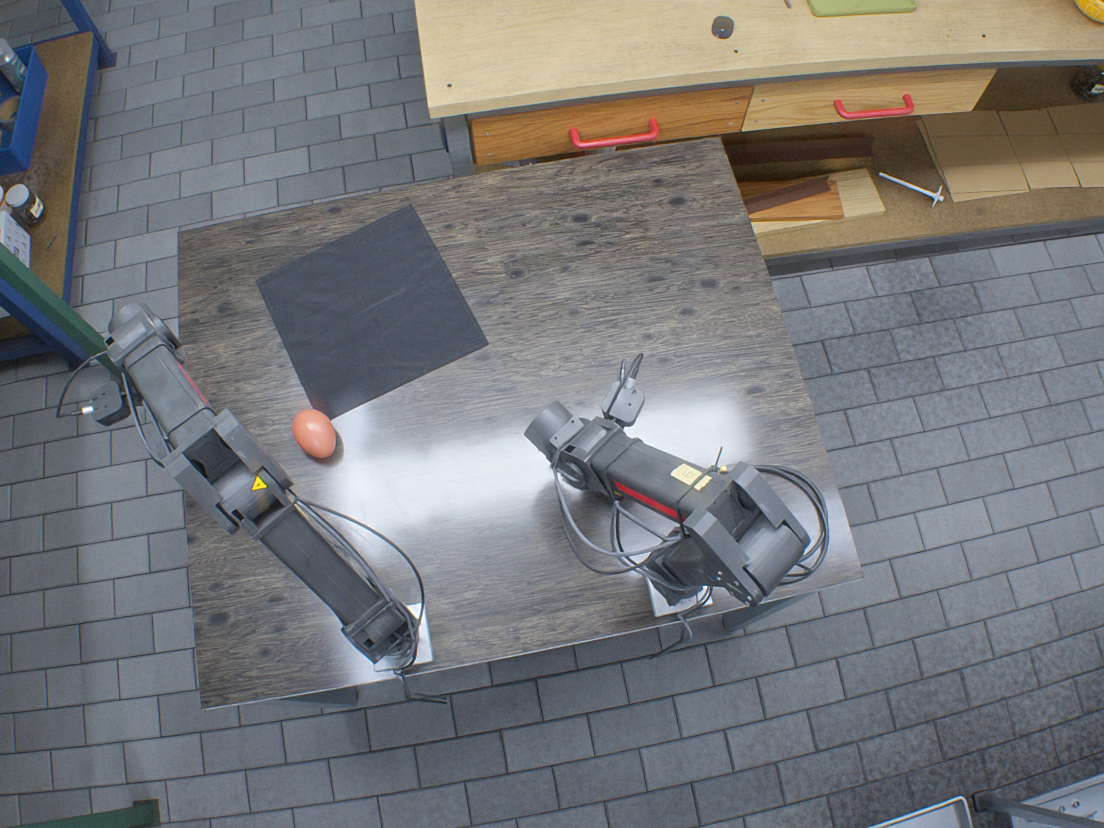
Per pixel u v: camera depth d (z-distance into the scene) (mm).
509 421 1252
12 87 2296
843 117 1515
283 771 1794
